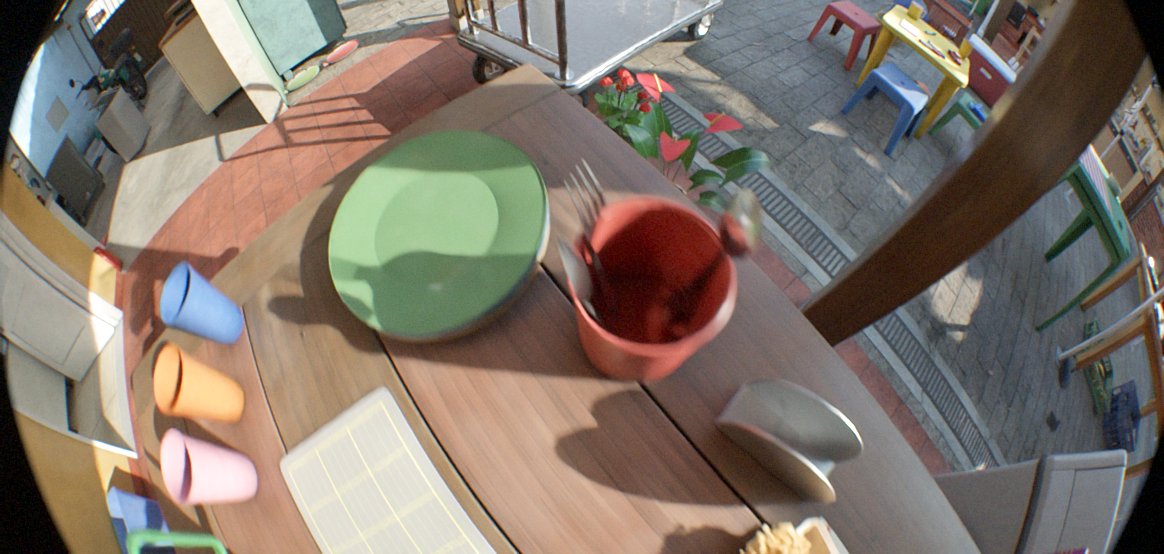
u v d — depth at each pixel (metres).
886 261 0.671
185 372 0.236
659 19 1.422
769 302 0.389
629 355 0.262
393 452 0.320
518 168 0.421
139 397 0.305
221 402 0.286
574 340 0.375
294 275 0.405
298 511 0.283
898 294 0.678
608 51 1.304
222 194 1.449
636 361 0.273
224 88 1.678
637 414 0.343
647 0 1.503
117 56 1.595
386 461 0.315
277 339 0.368
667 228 0.310
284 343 0.366
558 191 0.450
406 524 0.288
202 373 0.266
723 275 0.274
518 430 0.337
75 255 0.749
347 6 2.263
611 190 0.450
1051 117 0.230
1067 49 0.151
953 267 0.521
